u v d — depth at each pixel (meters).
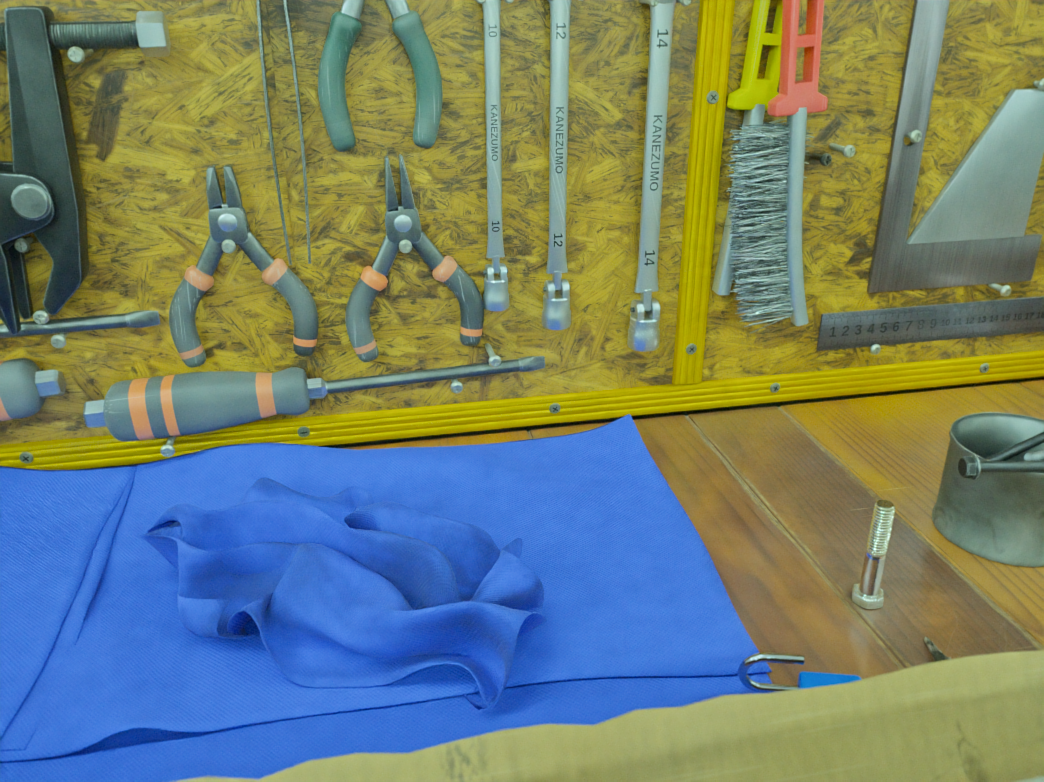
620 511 0.513
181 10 0.473
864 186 0.593
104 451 0.561
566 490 0.531
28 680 0.386
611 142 0.547
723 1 0.523
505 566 0.409
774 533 0.495
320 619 0.392
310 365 0.567
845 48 0.552
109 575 0.460
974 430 0.508
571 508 0.514
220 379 0.536
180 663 0.399
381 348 0.572
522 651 0.405
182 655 0.403
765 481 0.547
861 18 0.547
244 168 0.511
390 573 0.420
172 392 0.526
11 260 0.499
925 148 0.591
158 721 0.360
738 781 0.270
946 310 0.644
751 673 0.392
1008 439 0.509
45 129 0.458
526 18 0.508
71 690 0.376
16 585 0.448
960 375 0.669
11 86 0.447
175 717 0.365
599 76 0.530
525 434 0.607
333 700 0.378
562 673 0.392
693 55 0.536
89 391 0.546
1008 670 0.293
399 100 0.513
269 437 0.579
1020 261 0.636
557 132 0.526
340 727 0.366
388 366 0.578
